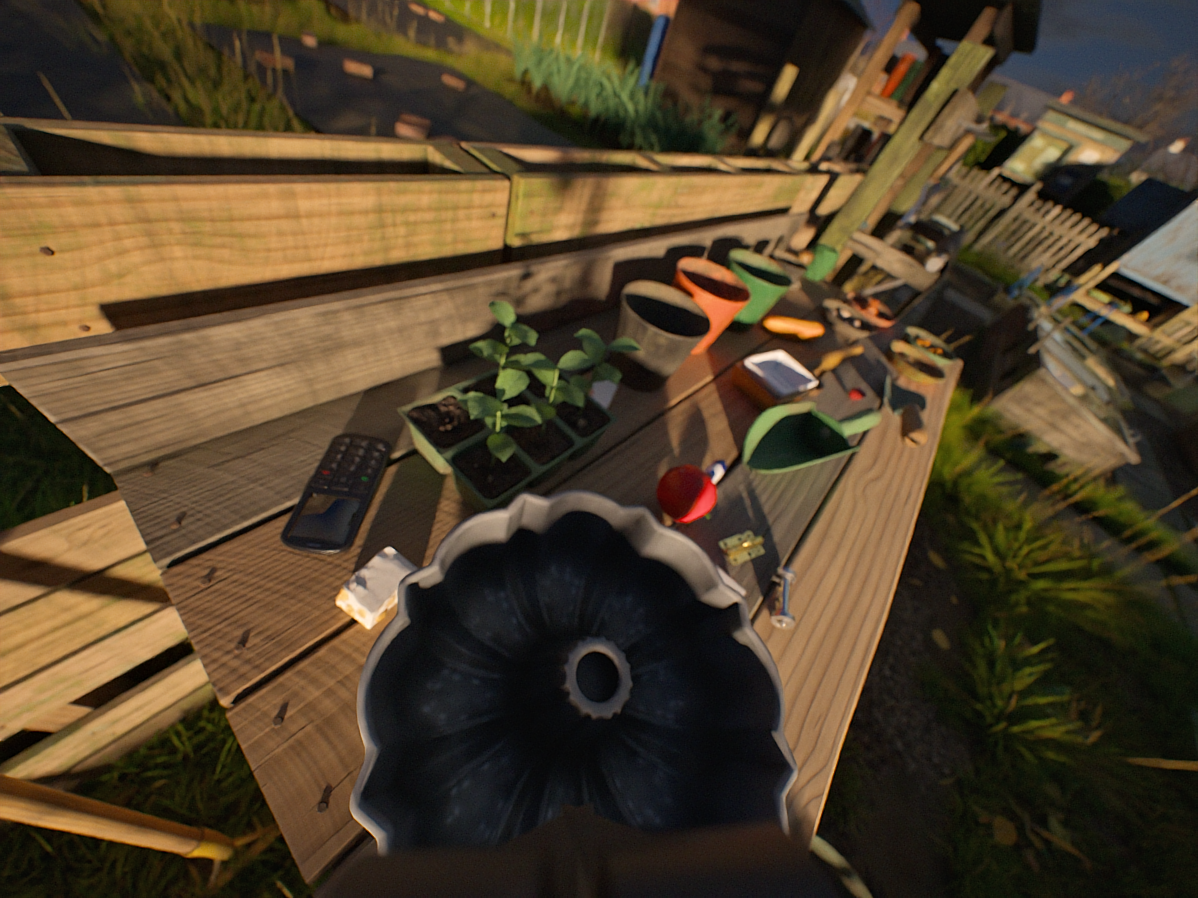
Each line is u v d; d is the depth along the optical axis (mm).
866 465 619
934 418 791
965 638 1497
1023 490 2336
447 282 420
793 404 557
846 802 1047
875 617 439
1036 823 1126
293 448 373
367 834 264
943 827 1075
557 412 434
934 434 746
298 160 404
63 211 255
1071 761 1257
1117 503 2420
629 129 4315
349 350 389
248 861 697
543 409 356
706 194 800
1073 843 1136
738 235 880
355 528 329
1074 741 1210
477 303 465
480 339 512
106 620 487
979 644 1464
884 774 1117
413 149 471
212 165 364
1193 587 2192
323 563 319
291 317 330
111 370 271
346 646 289
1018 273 6325
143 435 312
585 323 652
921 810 1086
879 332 1008
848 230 1179
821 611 425
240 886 690
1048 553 1833
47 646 455
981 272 6308
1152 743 1434
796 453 586
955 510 2020
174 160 346
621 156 715
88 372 264
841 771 1086
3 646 419
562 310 596
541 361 329
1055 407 2415
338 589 311
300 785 240
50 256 264
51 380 254
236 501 330
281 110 2612
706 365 673
